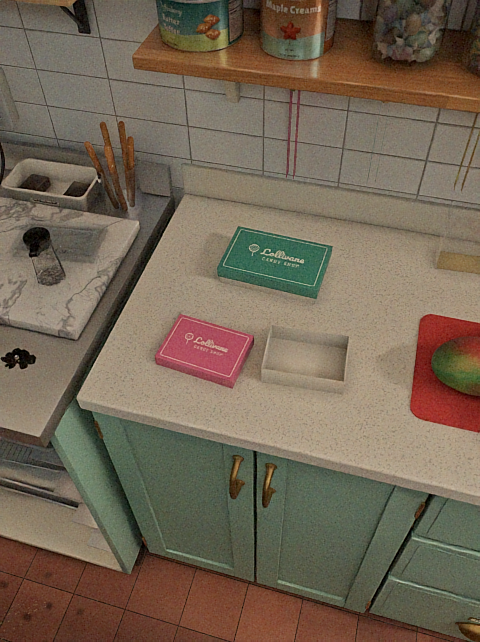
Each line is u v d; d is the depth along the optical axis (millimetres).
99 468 1200
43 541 1599
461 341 931
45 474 1441
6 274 1115
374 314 1075
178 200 1337
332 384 950
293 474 1020
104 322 1082
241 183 1239
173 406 959
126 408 959
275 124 1123
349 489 1006
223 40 879
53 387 986
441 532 1015
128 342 1044
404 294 1105
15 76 1201
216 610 1596
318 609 1594
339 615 1583
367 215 1213
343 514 1089
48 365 1015
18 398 973
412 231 1215
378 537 1107
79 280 1103
